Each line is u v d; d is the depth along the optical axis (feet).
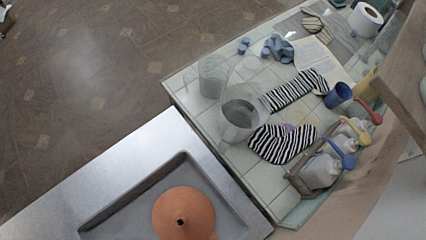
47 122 5.041
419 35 0.655
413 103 0.490
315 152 1.676
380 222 0.657
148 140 1.882
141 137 1.894
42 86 5.546
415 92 0.509
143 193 1.674
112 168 1.771
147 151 1.839
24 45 6.388
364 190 1.002
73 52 6.066
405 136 0.997
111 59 5.877
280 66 2.265
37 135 4.879
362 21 2.368
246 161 1.824
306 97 2.095
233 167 1.804
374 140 1.432
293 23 2.580
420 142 0.470
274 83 2.167
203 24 6.431
